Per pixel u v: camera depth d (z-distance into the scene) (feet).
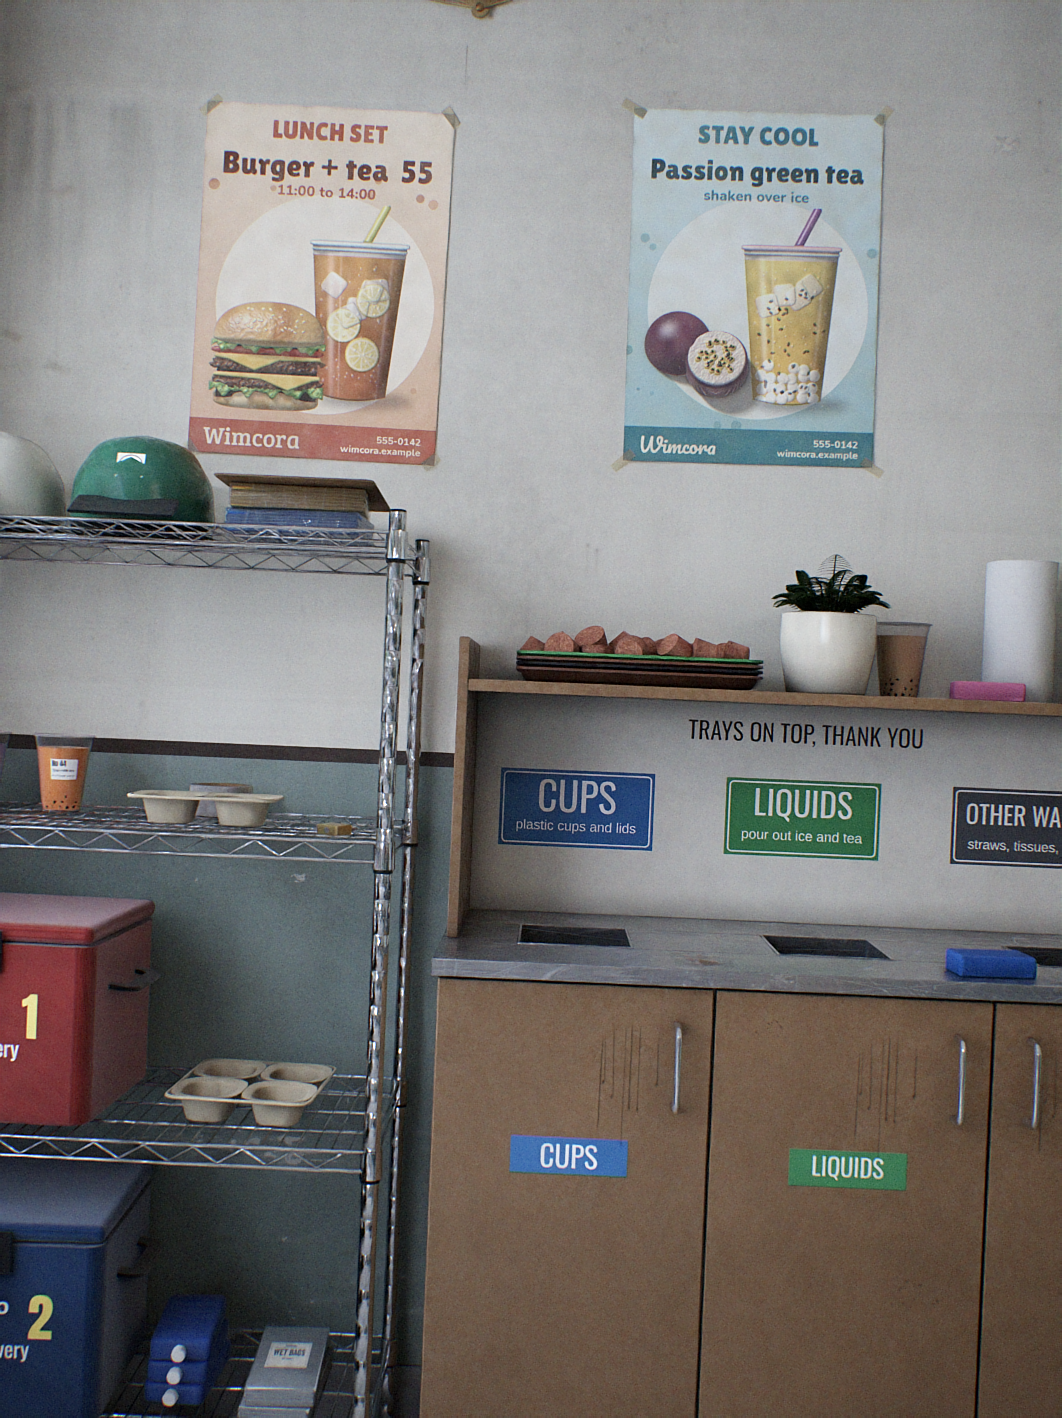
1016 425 7.628
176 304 7.678
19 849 7.714
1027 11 7.609
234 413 7.671
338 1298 7.713
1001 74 7.613
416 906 7.690
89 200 7.679
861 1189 6.167
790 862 7.617
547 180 7.648
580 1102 6.179
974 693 6.990
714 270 7.632
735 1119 6.171
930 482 7.636
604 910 7.631
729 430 7.638
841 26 7.622
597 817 7.626
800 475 7.645
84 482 6.778
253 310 7.666
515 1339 6.191
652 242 7.635
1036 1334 6.163
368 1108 6.359
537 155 7.648
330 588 7.681
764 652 7.655
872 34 7.620
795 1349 6.176
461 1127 6.186
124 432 7.688
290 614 7.685
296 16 7.657
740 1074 6.169
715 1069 6.170
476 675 7.378
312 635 7.684
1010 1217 6.160
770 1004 6.165
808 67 7.626
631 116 7.640
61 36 7.674
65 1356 6.562
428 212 7.648
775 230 7.626
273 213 7.660
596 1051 6.176
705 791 7.619
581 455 7.658
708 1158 6.209
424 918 7.690
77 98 7.676
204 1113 6.663
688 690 6.672
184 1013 7.710
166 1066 7.636
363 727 7.685
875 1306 6.170
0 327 7.691
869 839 7.609
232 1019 7.707
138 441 6.819
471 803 7.424
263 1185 7.713
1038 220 7.618
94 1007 6.582
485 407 7.662
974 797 7.600
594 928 7.150
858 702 6.663
